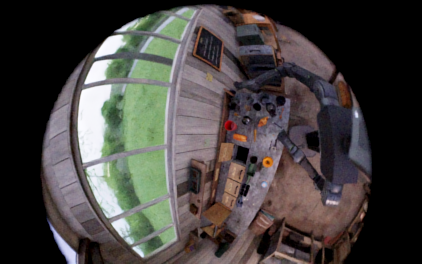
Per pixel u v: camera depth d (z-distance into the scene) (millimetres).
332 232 612
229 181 1191
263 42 371
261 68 866
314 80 110
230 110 950
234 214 1277
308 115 866
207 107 779
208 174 1166
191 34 268
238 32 352
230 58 665
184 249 1320
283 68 249
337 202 139
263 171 903
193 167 874
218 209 1298
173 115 615
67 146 136
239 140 949
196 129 791
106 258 363
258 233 1647
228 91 713
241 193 1100
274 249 1024
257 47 376
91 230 296
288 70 234
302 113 930
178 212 992
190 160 872
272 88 934
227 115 967
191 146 822
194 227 1410
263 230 1576
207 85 670
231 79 836
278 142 737
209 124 881
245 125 901
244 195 1070
